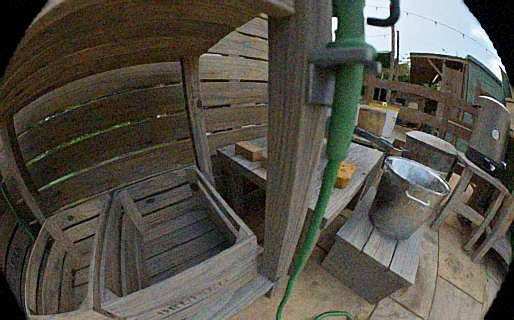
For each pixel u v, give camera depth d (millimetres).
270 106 164
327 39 111
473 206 452
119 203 365
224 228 422
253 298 319
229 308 294
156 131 536
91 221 341
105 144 418
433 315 191
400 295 351
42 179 251
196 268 203
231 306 299
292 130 151
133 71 382
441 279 308
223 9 156
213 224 541
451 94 510
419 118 840
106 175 457
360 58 74
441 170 513
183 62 383
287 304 434
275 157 188
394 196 346
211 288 253
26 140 159
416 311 257
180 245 457
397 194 335
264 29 594
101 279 147
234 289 322
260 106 806
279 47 122
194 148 557
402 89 873
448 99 551
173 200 533
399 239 360
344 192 371
